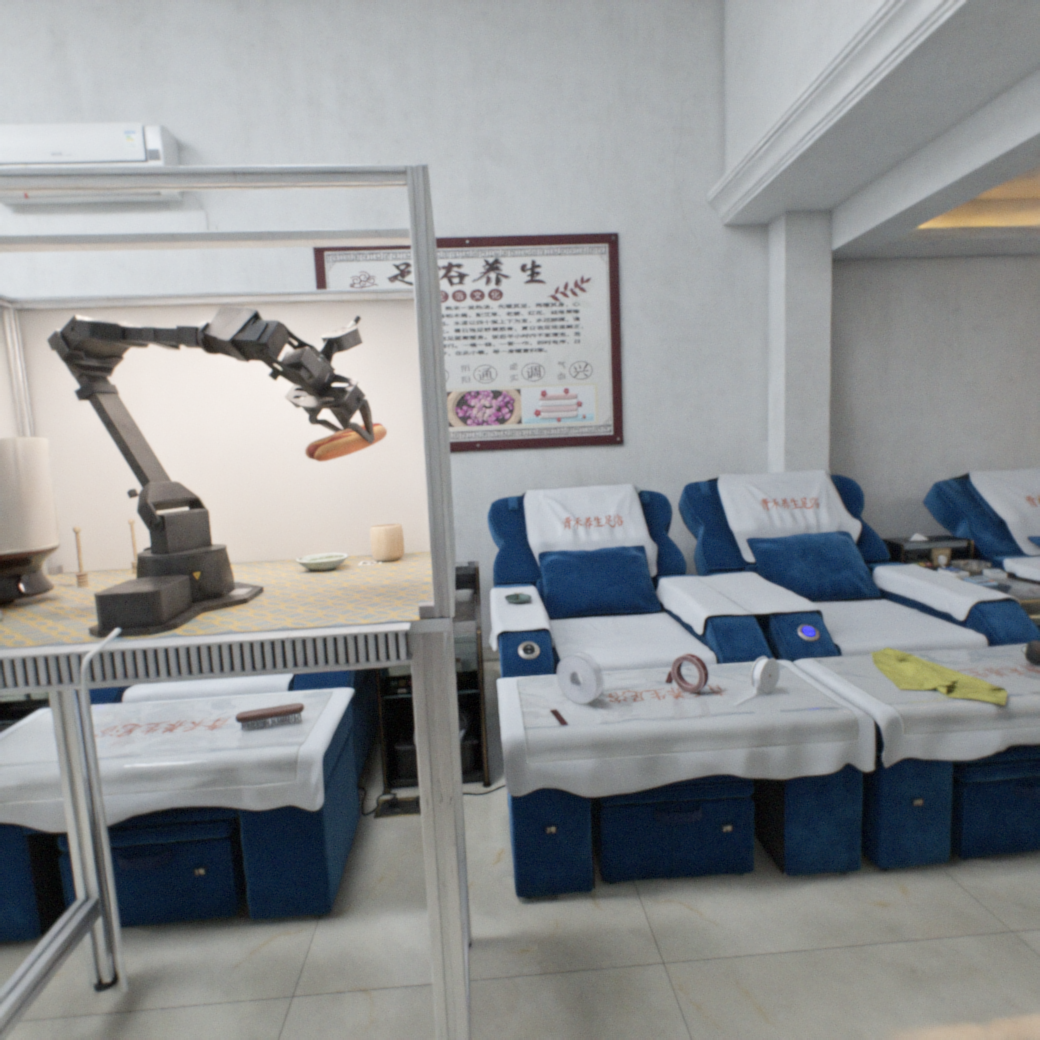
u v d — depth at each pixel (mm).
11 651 794
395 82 3201
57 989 1447
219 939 1576
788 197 3033
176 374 1347
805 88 2341
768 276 3425
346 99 3197
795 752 1619
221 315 938
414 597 979
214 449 1372
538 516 2981
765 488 3047
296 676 2042
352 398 954
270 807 1561
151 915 1608
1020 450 3625
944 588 2382
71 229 3192
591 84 3257
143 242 1011
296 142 3207
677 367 3454
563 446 3452
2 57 3083
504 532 3008
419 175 782
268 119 3186
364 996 1390
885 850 1685
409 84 3206
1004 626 2180
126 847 1591
